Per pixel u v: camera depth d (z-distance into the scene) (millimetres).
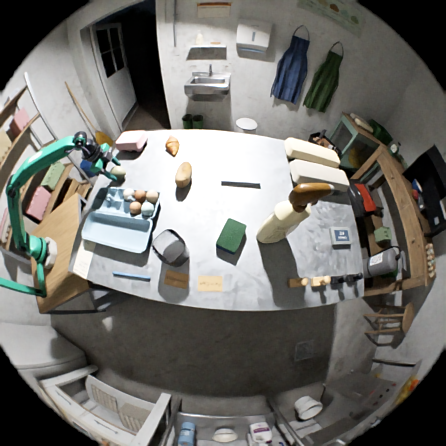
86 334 907
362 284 438
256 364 974
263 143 692
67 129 1088
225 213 530
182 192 555
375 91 804
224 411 712
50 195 916
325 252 490
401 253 698
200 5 410
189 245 480
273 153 667
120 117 1854
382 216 1434
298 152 601
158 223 503
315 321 1135
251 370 947
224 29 700
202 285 433
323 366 909
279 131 1823
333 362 913
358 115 1234
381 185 1440
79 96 1028
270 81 1212
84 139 325
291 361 973
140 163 608
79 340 849
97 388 495
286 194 577
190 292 423
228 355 1011
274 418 518
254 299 424
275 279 450
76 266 410
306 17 380
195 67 1117
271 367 956
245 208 542
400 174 812
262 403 758
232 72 1169
